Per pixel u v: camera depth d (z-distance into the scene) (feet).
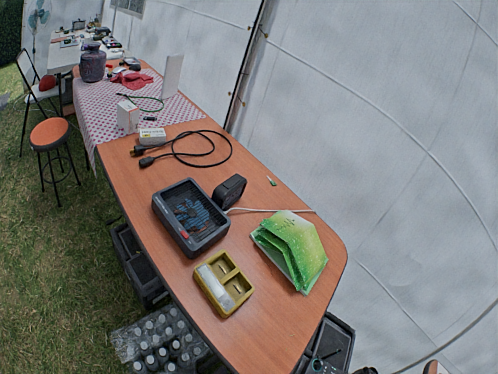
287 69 2.466
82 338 2.206
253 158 2.997
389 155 1.932
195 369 2.719
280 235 1.825
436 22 1.148
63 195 3.774
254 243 1.962
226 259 1.677
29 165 3.632
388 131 1.880
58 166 4.149
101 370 2.025
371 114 1.963
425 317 1.841
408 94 1.627
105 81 3.154
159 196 1.755
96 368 1.972
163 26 3.868
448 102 1.333
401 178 1.893
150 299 2.950
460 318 1.418
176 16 3.520
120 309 2.909
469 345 1.221
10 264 2.011
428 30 1.251
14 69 6.171
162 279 1.409
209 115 3.594
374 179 2.110
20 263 2.224
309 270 1.763
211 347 1.196
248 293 1.479
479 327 1.129
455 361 1.377
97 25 6.032
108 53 4.291
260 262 1.832
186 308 1.322
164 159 2.318
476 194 1.253
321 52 2.114
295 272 1.719
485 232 1.179
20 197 2.982
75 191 4.017
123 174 1.930
